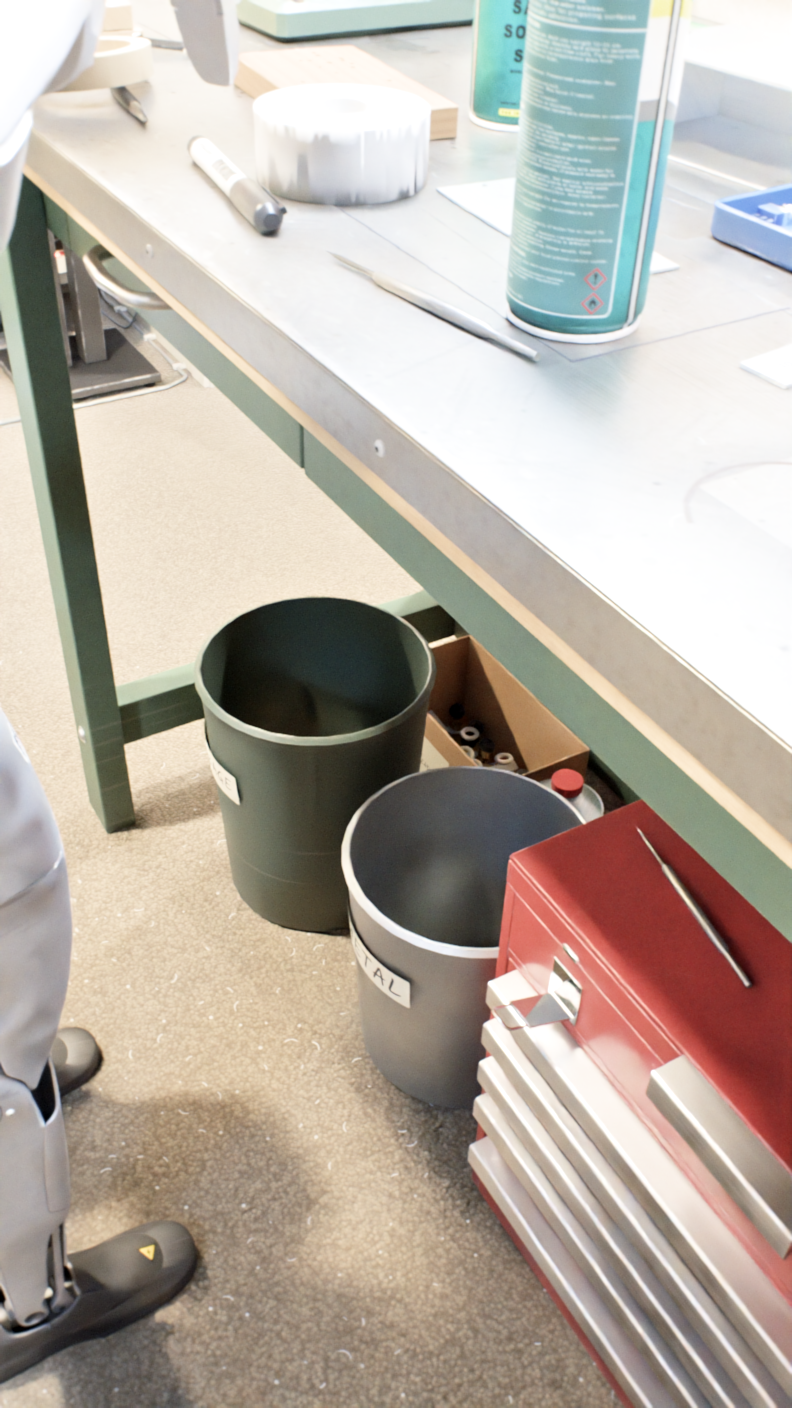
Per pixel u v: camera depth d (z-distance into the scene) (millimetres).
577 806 1332
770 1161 709
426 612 1594
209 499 2109
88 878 1440
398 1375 1025
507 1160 998
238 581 1920
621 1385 936
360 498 685
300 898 1345
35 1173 867
